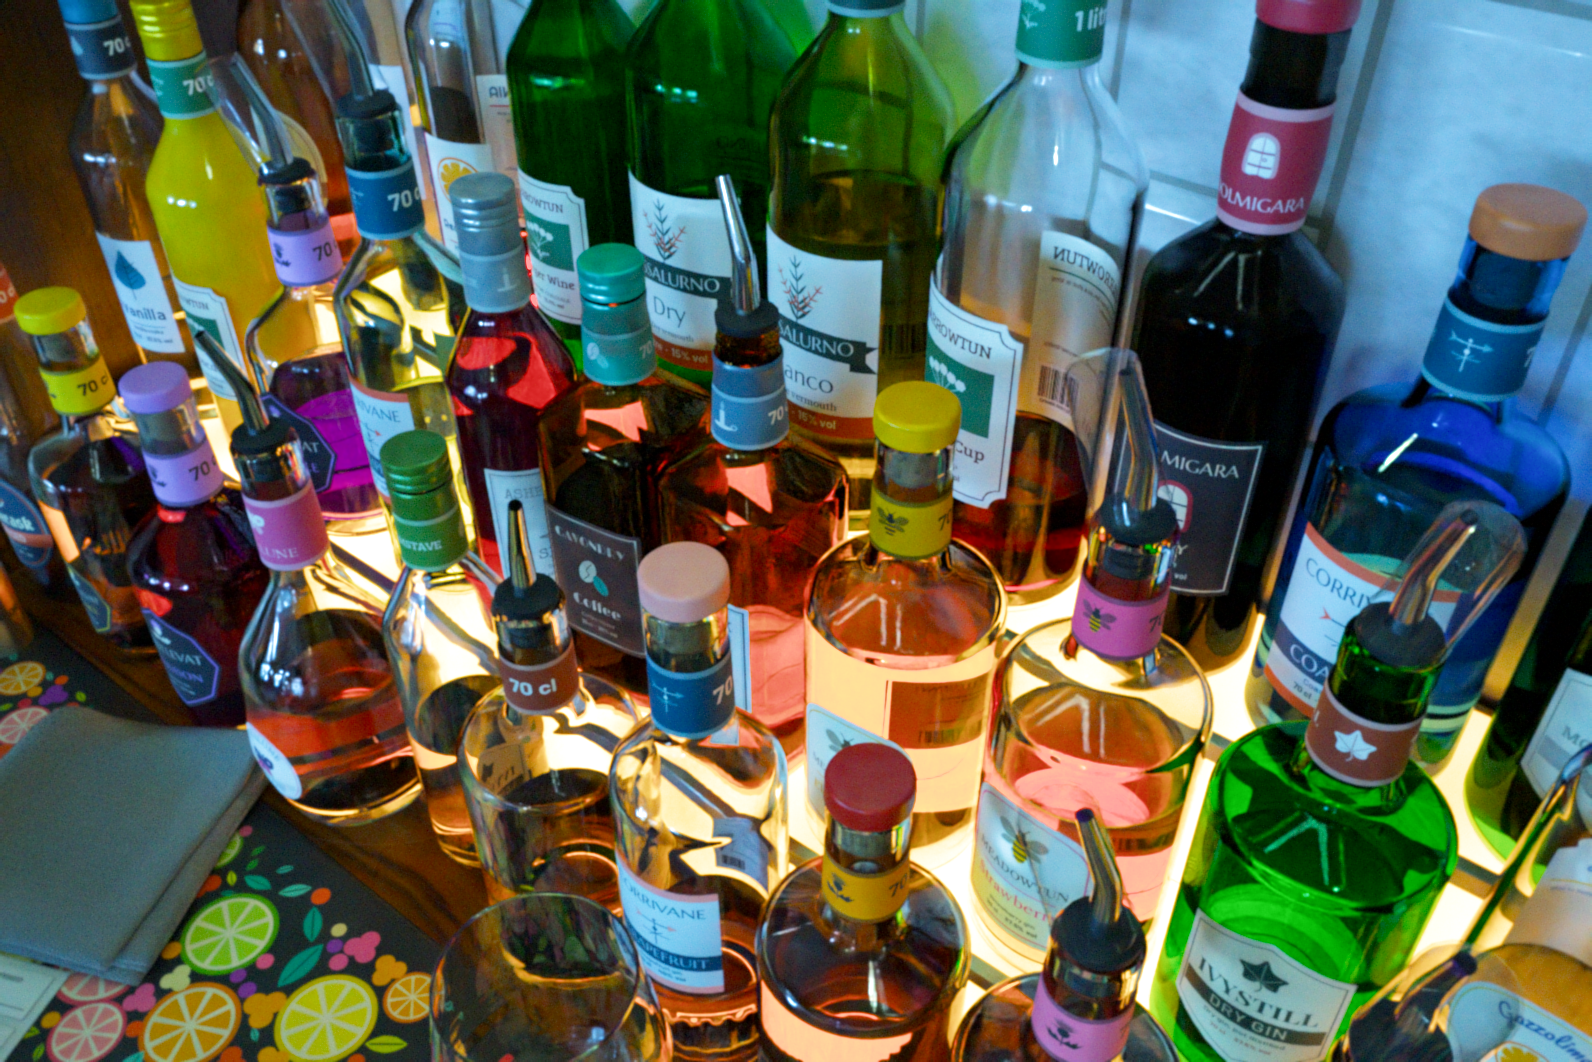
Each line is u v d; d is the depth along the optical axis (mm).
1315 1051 536
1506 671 609
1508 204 454
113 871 760
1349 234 555
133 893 748
